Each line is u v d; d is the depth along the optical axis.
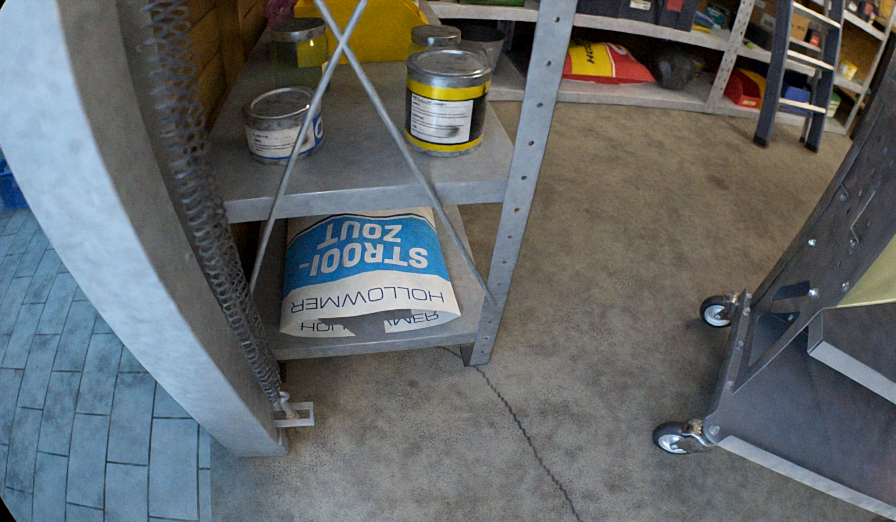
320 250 0.759
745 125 1.786
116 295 0.328
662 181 1.343
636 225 1.176
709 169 1.439
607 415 0.786
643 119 1.643
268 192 0.486
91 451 0.596
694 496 0.662
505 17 1.353
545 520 0.639
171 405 0.708
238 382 0.507
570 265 1.052
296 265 0.748
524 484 0.685
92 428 0.631
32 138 0.200
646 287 1.021
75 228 0.265
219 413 0.525
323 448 0.701
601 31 1.943
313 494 0.639
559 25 0.384
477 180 0.527
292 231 0.828
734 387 0.690
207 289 0.446
